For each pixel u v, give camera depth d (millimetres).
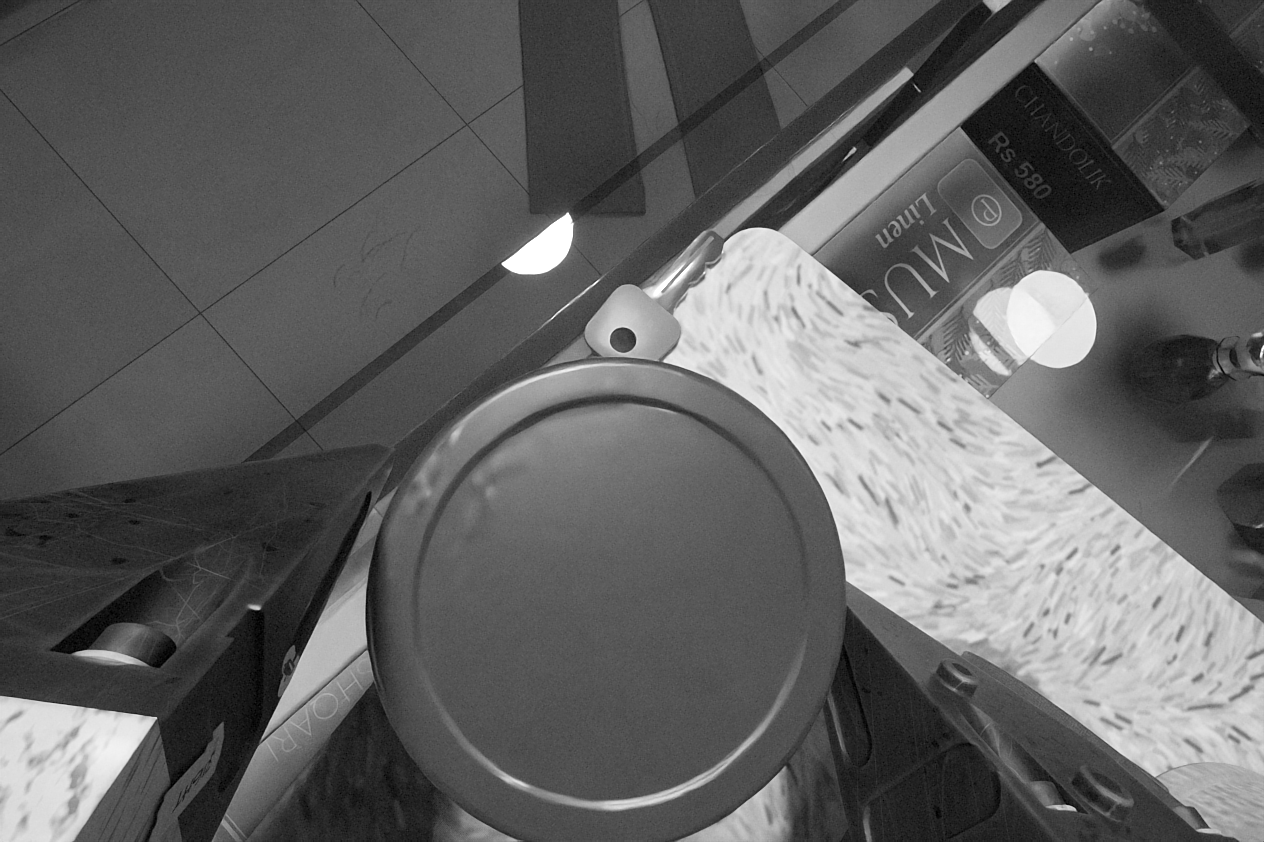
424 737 87
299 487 77
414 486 91
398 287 1002
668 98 1117
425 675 88
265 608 55
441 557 91
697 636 95
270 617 57
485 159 1051
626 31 1121
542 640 91
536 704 90
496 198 1046
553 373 96
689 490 97
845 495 155
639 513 96
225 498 68
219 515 64
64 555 51
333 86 1028
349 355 977
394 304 998
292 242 986
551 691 90
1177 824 74
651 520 96
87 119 963
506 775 88
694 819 91
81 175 951
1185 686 162
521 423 94
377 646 87
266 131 1002
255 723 66
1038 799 69
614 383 97
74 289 930
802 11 1183
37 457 894
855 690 98
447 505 92
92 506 58
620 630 93
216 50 1006
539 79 1078
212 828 60
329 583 83
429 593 90
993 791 71
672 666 94
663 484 97
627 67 1113
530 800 88
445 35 1069
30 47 964
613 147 1083
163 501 63
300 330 971
